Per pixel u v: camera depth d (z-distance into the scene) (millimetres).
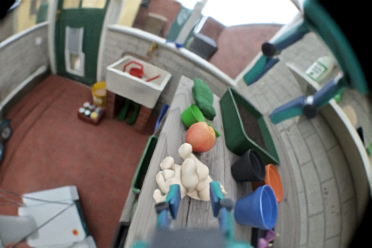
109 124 1221
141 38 802
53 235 401
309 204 211
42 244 314
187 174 174
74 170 856
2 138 445
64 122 990
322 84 217
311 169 259
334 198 111
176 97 422
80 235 500
